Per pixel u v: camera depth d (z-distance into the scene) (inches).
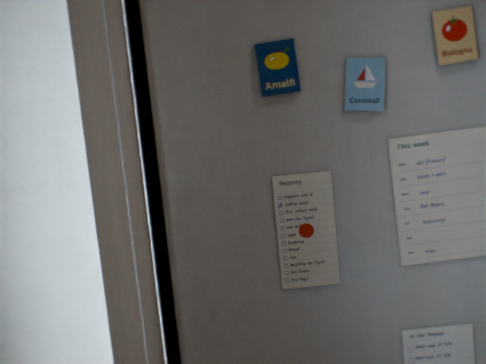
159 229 84.48
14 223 52.54
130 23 77.74
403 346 77.07
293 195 74.69
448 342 77.04
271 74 72.77
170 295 88.35
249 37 72.49
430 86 73.28
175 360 87.23
